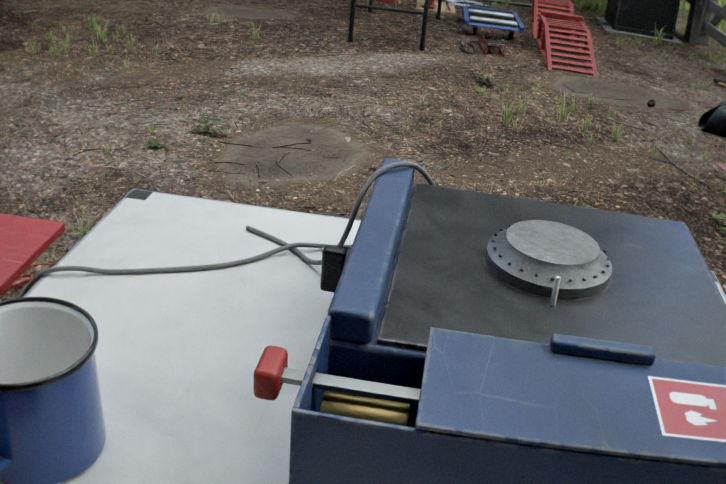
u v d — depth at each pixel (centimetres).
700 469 34.2
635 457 34.5
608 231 60.5
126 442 45.2
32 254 76.0
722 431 35.9
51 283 60.5
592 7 662.8
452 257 54.5
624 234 60.3
